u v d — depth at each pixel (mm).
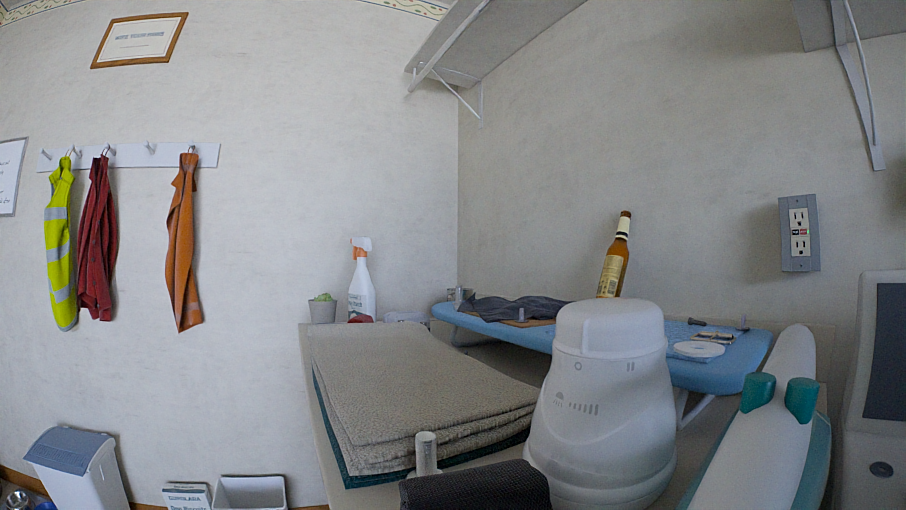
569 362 201
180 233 767
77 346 592
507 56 1010
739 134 402
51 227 471
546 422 207
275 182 1006
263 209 987
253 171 967
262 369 965
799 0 159
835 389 226
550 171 865
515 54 986
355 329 590
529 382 480
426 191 1279
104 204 620
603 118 691
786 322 326
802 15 179
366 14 1151
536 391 350
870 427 97
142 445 689
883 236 171
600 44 668
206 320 879
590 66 708
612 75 650
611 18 621
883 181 162
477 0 730
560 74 807
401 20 1230
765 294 371
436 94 1308
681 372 244
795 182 315
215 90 878
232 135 924
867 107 161
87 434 523
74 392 555
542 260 895
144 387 733
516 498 150
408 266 1238
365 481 219
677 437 253
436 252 1294
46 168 499
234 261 936
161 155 779
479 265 1187
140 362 736
